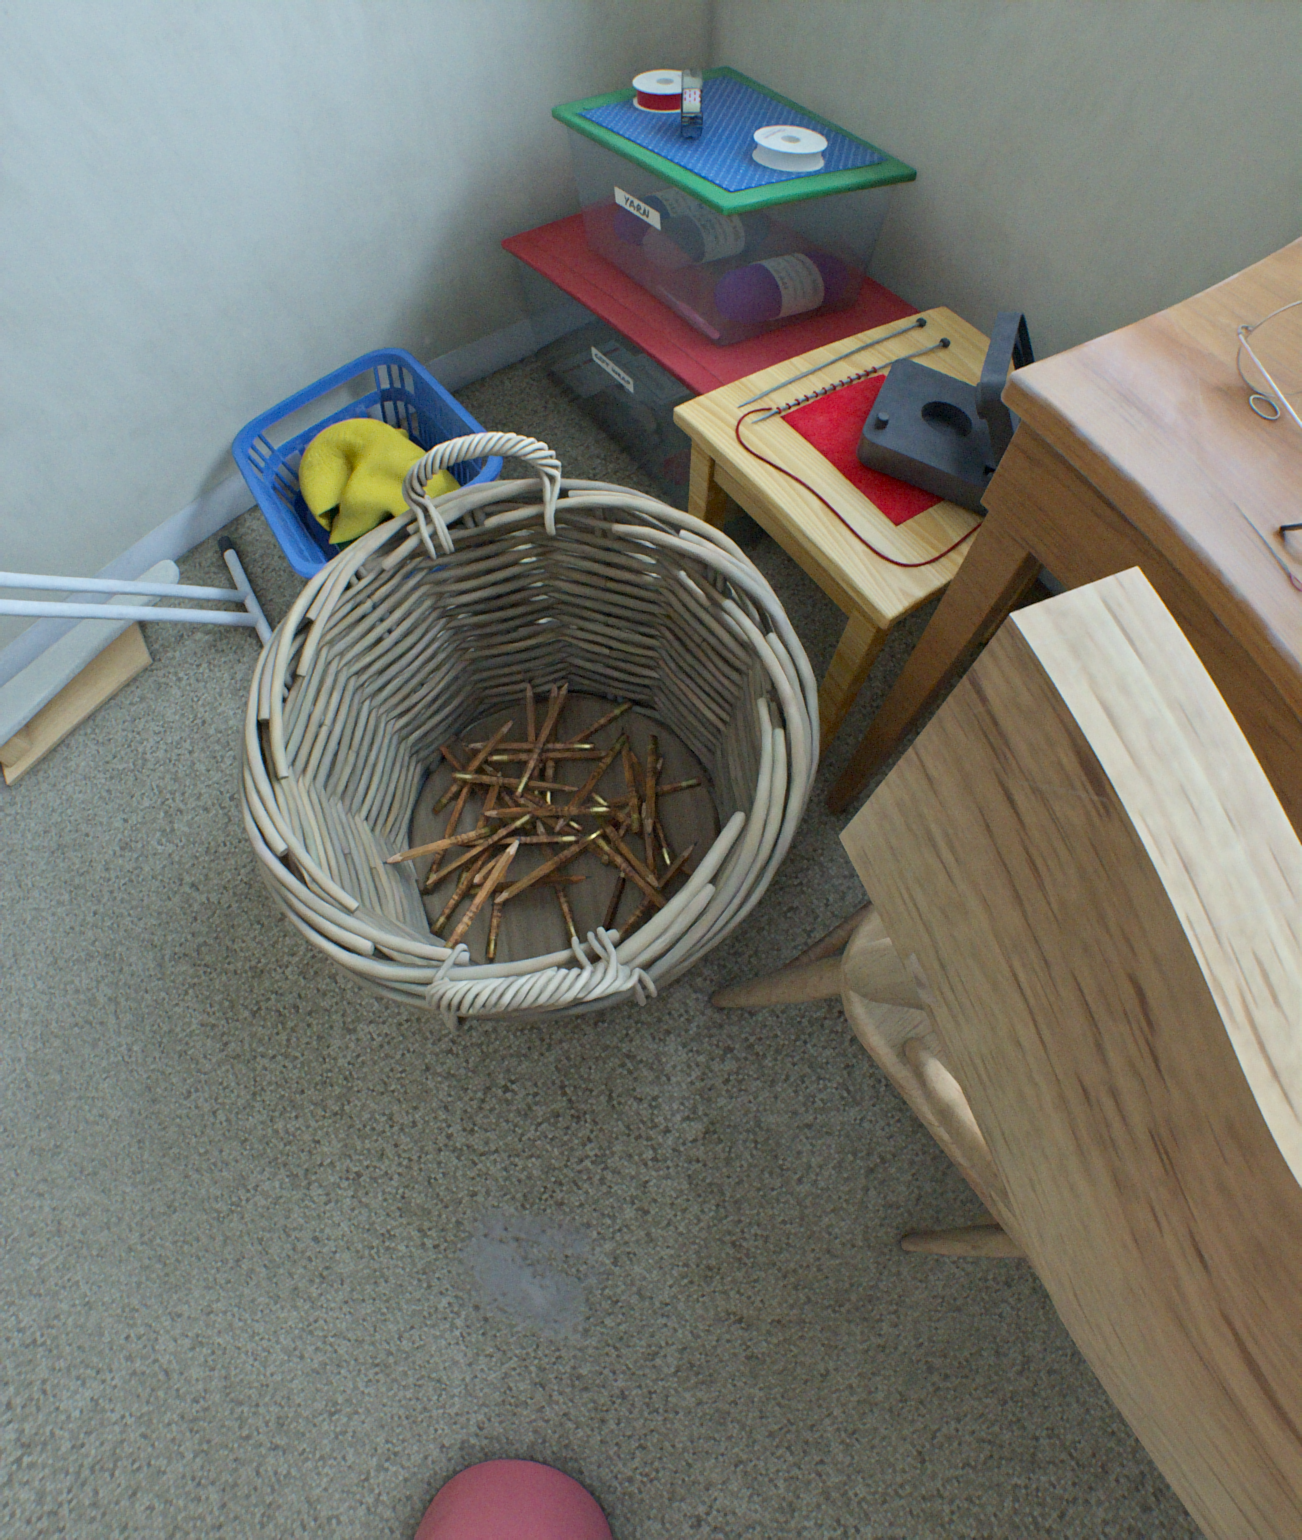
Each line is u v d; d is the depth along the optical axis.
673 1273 0.824
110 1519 0.707
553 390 1.295
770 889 0.989
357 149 0.781
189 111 0.660
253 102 0.681
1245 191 0.552
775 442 0.699
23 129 0.615
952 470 0.637
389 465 1.055
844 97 0.802
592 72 0.855
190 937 0.963
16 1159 0.838
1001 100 0.659
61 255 0.688
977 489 0.637
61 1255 0.797
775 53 0.834
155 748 1.062
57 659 1.000
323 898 0.592
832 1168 0.868
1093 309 0.743
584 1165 0.873
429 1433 0.738
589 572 0.814
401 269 1.002
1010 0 0.610
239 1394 0.746
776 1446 0.735
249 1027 0.923
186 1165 0.851
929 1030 0.500
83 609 0.838
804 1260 0.827
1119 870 0.066
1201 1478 0.087
